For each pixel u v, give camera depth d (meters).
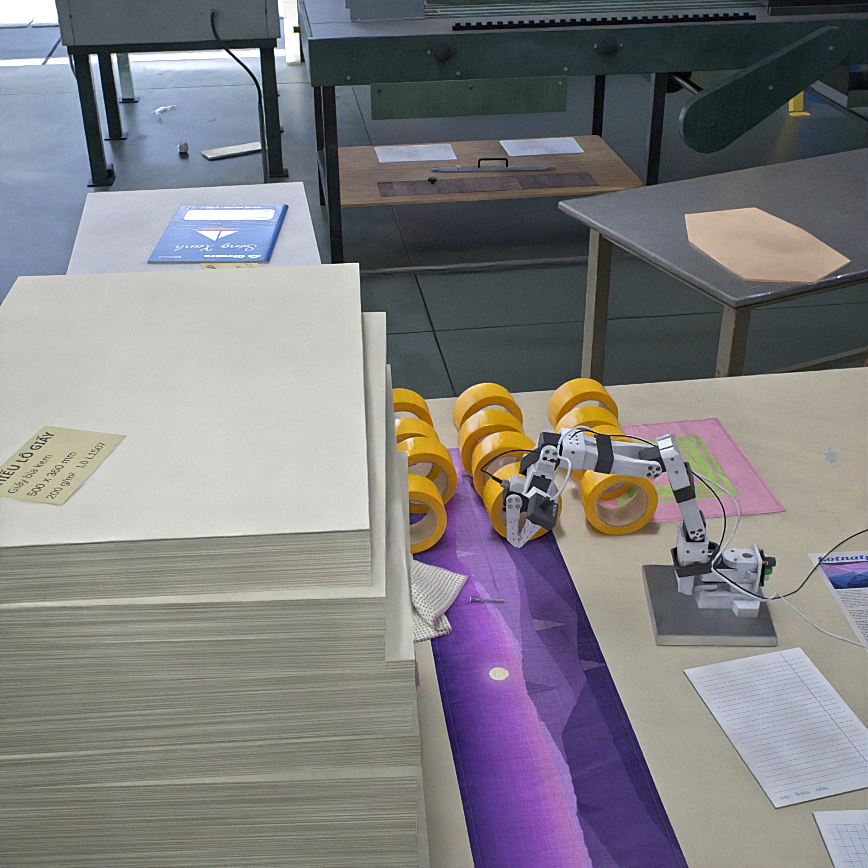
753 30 4.466
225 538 0.827
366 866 0.986
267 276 1.236
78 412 0.984
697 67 4.506
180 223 1.786
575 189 4.789
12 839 0.955
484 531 1.810
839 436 2.057
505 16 4.620
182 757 0.923
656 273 4.715
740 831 1.302
